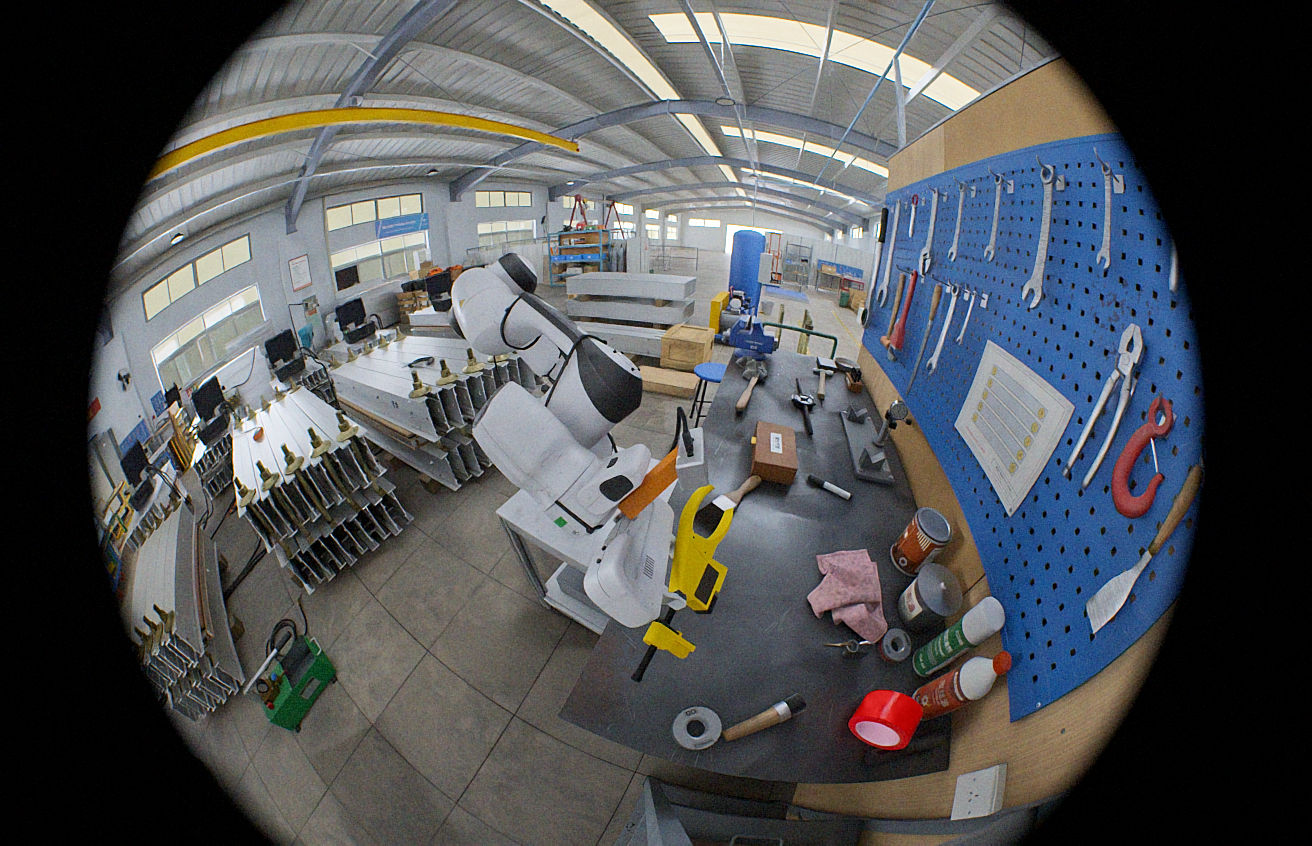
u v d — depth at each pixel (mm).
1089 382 134
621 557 290
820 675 380
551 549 807
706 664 424
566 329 390
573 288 4641
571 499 309
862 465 801
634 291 4342
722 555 610
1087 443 138
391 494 1341
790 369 1424
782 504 723
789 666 404
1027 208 192
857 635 428
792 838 212
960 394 551
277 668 458
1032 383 274
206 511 980
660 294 4235
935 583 398
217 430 1230
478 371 1719
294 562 942
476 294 435
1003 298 345
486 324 425
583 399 363
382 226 6139
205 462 1013
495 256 9158
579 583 1123
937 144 449
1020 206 210
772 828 247
